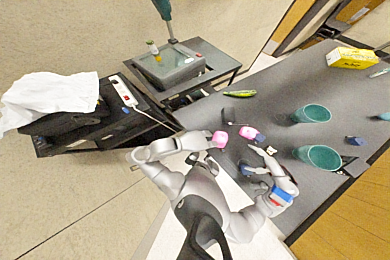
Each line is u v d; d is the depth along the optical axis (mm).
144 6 500
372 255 683
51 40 448
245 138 539
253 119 582
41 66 503
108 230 449
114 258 403
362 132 552
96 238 405
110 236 440
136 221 566
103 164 666
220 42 952
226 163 491
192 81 563
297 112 522
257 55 1554
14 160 389
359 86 676
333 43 856
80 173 527
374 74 689
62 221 371
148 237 552
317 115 530
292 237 1004
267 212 308
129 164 851
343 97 641
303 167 484
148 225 601
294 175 471
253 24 961
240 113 597
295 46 2041
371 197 944
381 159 1195
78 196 455
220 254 979
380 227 768
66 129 377
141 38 610
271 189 288
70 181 472
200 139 241
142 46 651
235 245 1003
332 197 1135
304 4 1335
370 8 1772
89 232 402
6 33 381
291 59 779
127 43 597
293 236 1007
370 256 684
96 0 416
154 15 548
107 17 471
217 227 189
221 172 1256
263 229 1050
